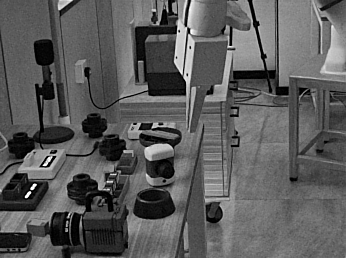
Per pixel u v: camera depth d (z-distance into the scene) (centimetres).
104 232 133.0
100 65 351.0
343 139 424.1
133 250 136.8
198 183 201.9
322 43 398.6
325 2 140.5
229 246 314.6
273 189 365.9
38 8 254.0
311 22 479.5
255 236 321.6
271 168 390.5
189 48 125.3
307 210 342.2
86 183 154.8
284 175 381.1
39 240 142.3
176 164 174.5
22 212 154.3
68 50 293.2
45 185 161.9
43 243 141.1
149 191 154.1
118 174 158.5
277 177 379.2
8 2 223.7
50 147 189.4
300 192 360.9
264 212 342.8
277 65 500.7
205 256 209.9
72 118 298.4
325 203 348.0
